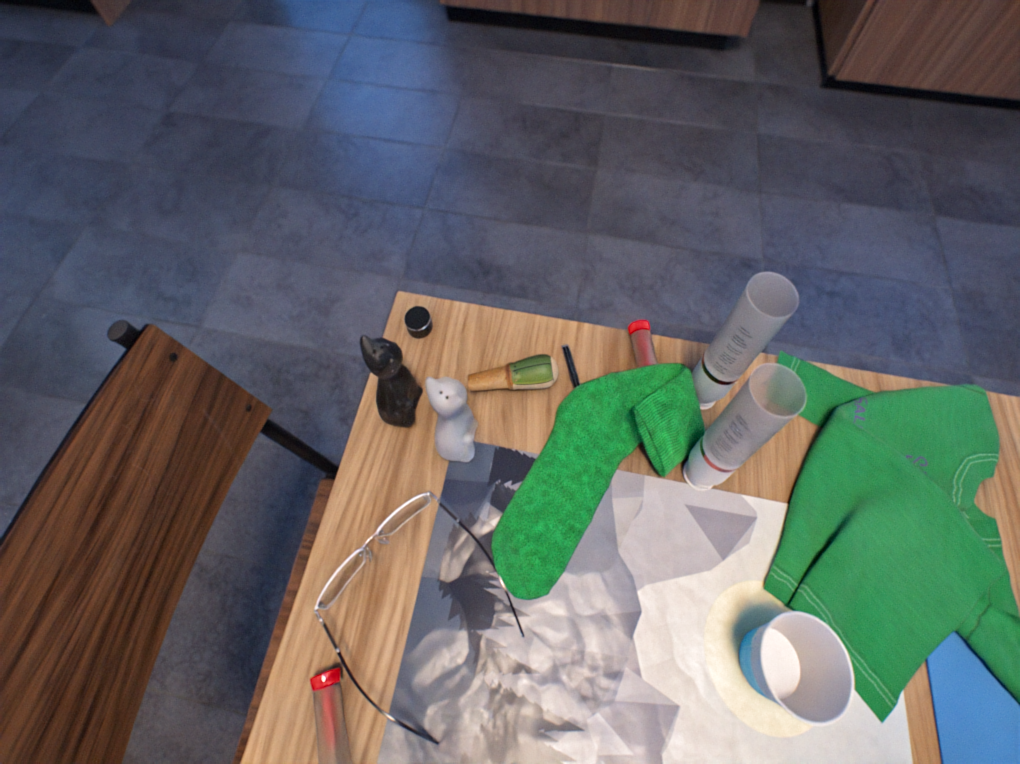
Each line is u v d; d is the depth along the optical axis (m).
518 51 1.979
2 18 2.138
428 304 0.576
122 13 2.138
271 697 0.413
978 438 0.484
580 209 1.620
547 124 1.795
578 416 0.500
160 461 0.514
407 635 0.430
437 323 0.565
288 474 1.260
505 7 1.913
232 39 2.045
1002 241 1.535
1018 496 0.472
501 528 0.454
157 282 1.524
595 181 1.674
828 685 0.373
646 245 1.552
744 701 0.405
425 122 1.811
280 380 1.374
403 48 2.000
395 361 0.423
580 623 0.431
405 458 0.498
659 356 0.542
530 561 0.445
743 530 0.462
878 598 0.432
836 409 0.492
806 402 0.514
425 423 0.514
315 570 0.454
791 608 0.428
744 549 0.455
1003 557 0.447
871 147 1.720
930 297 1.453
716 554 0.453
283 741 0.400
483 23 2.052
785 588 0.434
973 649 0.411
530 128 1.788
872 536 0.441
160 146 1.781
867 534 0.441
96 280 1.531
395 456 0.499
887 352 1.378
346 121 1.821
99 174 1.726
